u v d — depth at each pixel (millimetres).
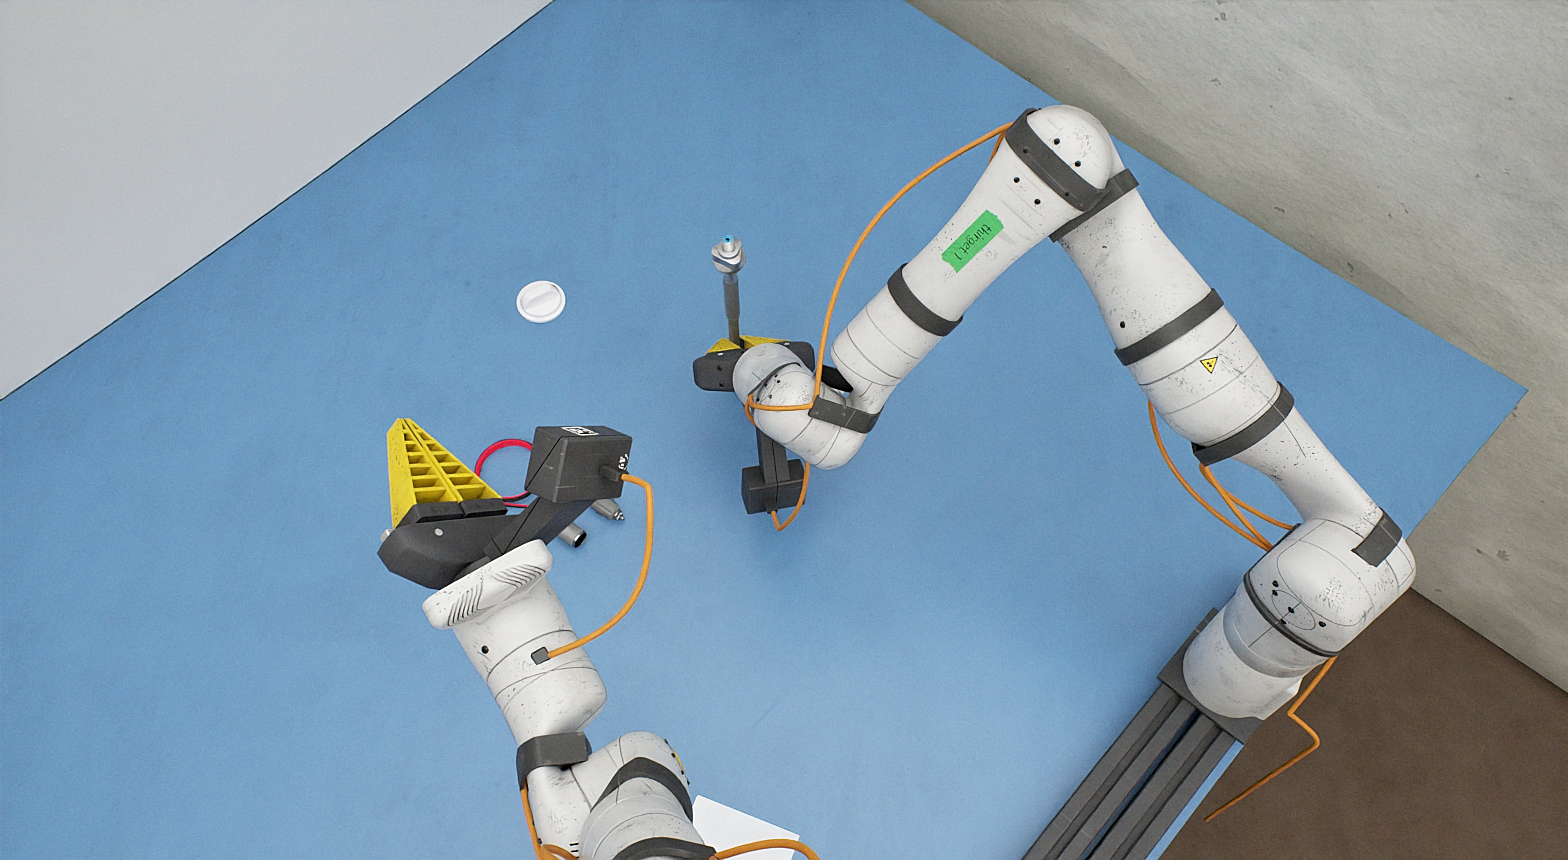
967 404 1595
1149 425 1581
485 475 1555
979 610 1477
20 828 1383
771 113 1797
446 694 1438
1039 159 1053
